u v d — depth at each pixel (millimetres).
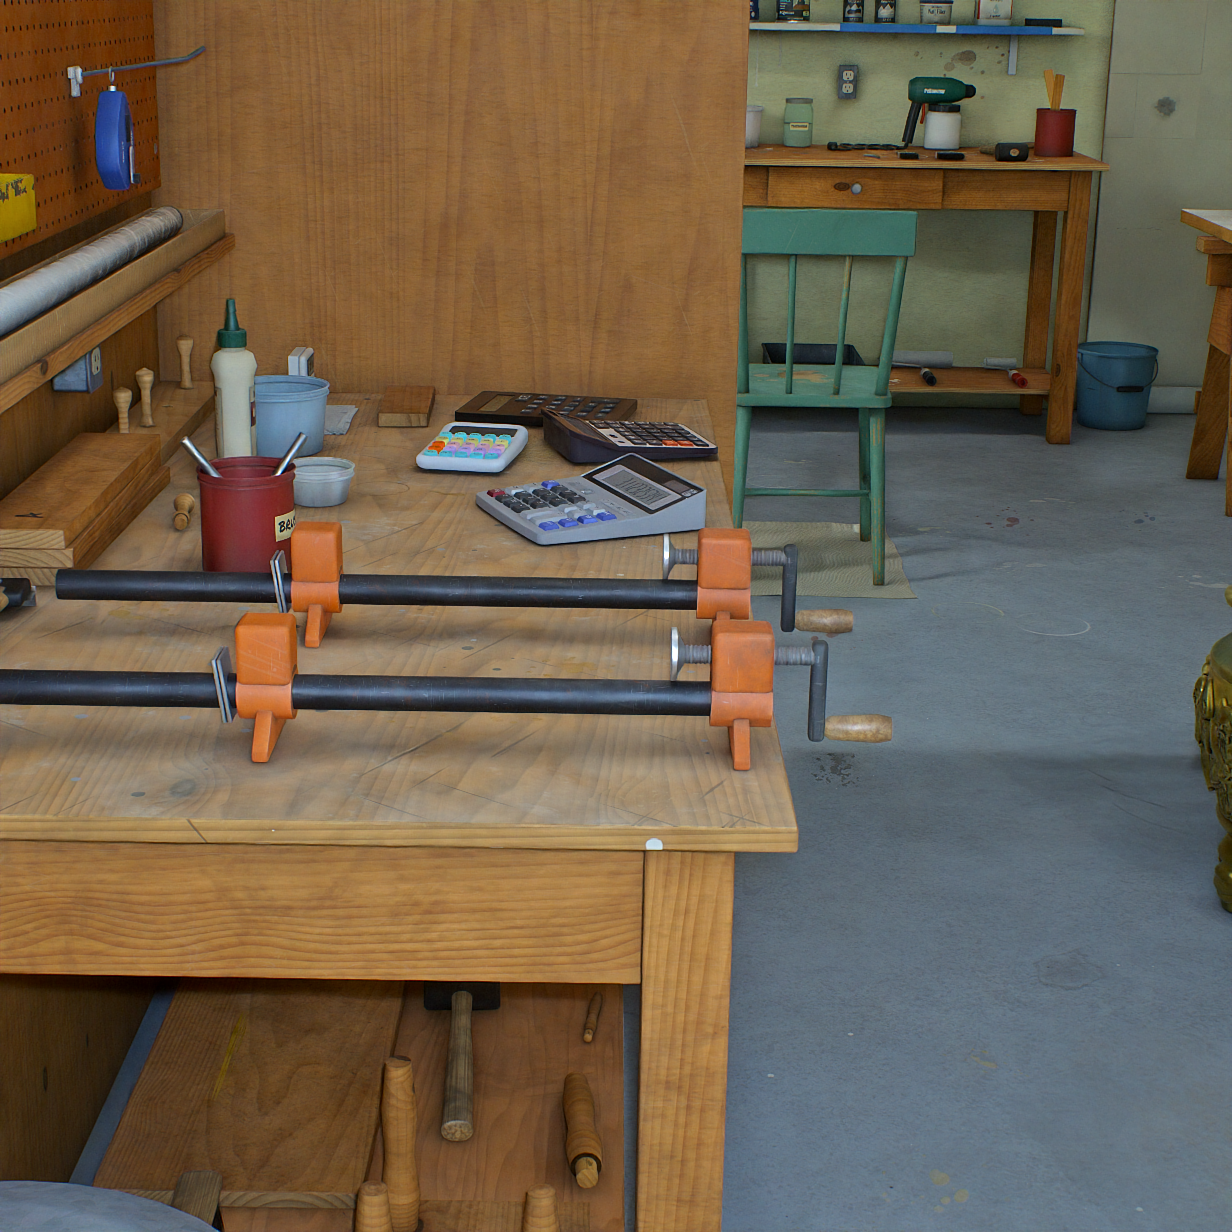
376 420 2673
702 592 1781
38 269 2058
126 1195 1389
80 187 2335
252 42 2737
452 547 2088
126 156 2302
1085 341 6914
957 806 3607
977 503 5703
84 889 1478
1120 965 3032
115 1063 2672
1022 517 5561
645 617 1871
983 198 6233
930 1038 2814
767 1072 2720
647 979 1491
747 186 6226
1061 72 6662
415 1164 1951
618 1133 2196
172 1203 1944
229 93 2757
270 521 1954
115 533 2095
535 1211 1712
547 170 2785
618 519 2125
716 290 2831
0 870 1474
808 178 6198
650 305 2838
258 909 1482
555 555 2066
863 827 3511
